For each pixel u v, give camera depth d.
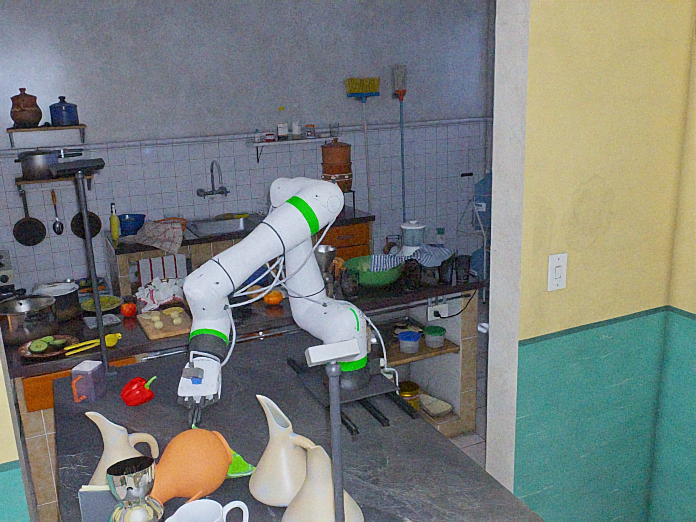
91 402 2.100
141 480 1.256
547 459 2.243
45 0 4.218
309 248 2.127
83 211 2.171
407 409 1.964
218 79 4.783
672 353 2.342
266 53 4.889
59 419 2.016
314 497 1.415
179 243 4.305
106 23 4.395
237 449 1.816
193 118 4.769
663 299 2.314
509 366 2.127
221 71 4.780
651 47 2.033
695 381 2.272
